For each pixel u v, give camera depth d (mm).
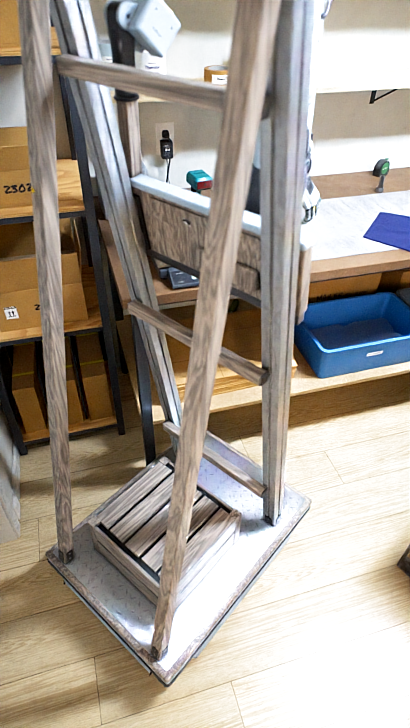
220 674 1446
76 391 1954
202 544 1409
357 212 1798
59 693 1402
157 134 1806
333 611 1589
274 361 990
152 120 1774
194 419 821
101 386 1973
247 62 529
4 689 1407
